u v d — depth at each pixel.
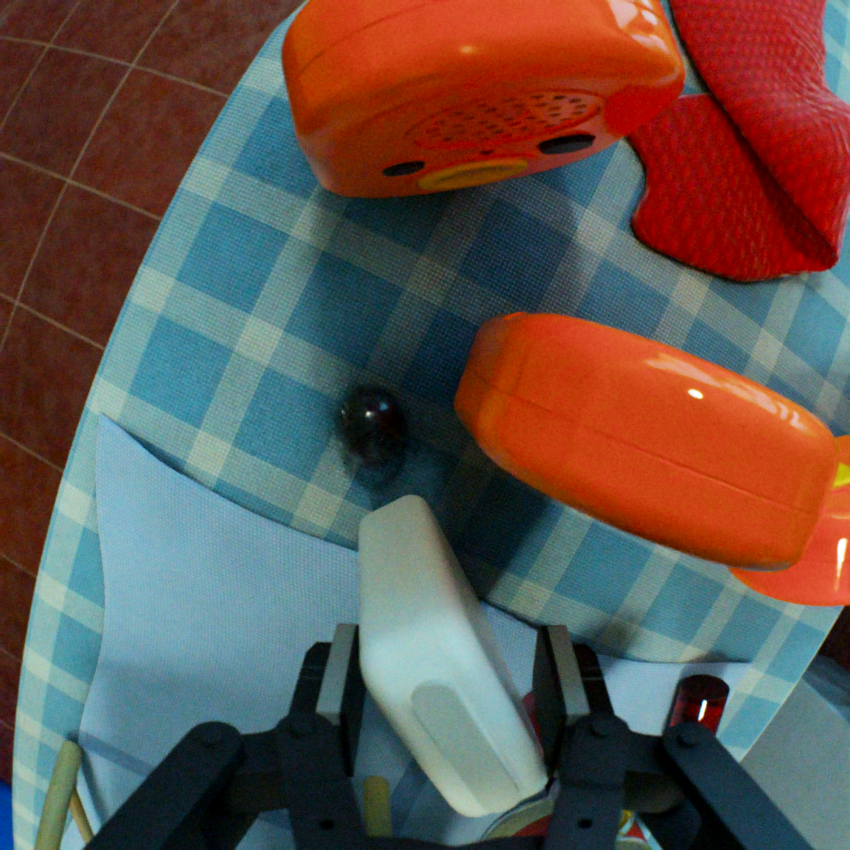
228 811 0.113
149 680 0.242
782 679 0.273
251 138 0.206
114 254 1.021
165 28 0.936
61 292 1.023
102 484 0.224
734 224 0.221
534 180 0.218
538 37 0.088
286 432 0.228
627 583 0.251
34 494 1.089
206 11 0.938
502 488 0.238
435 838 0.271
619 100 0.116
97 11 0.904
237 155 0.207
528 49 0.090
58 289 1.021
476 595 0.234
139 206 1.008
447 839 0.272
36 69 0.915
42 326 1.031
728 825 0.086
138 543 0.230
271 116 0.205
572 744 0.114
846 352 0.241
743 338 0.235
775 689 0.274
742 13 0.202
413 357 0.227
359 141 0.121
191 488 0.227
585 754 0.111
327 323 0.222
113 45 0.930
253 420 0.226
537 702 0.154
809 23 0.204
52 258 1.008
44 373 1.048
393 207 0.216
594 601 0.251
